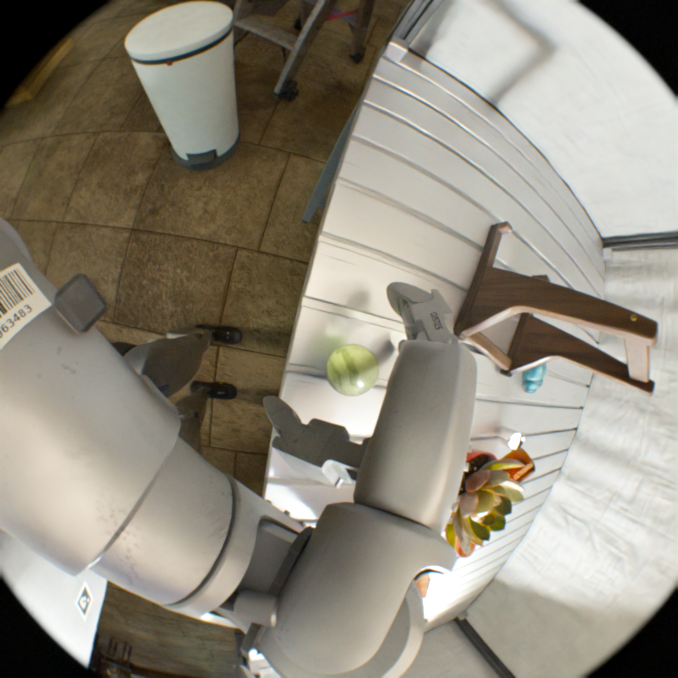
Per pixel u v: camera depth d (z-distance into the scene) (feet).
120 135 1.994
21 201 1.446
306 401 0.730
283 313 3.241
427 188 0.763
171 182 2.480
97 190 2.076
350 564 0.174
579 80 0.391
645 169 0.540
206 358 2.994
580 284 1.229
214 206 2.745
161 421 0.174
